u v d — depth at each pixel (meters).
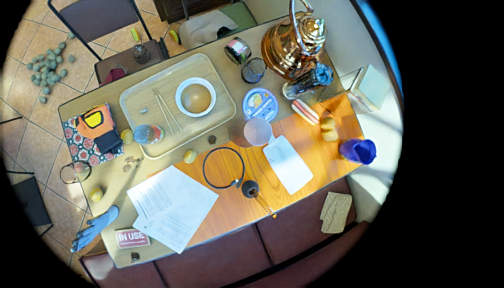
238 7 1.022
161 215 0.650
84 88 1.457
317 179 0.660
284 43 0.619
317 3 0.713
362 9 0.500
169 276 0.879
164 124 0.689
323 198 0.917
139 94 0.704
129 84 0.714
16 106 1.449
